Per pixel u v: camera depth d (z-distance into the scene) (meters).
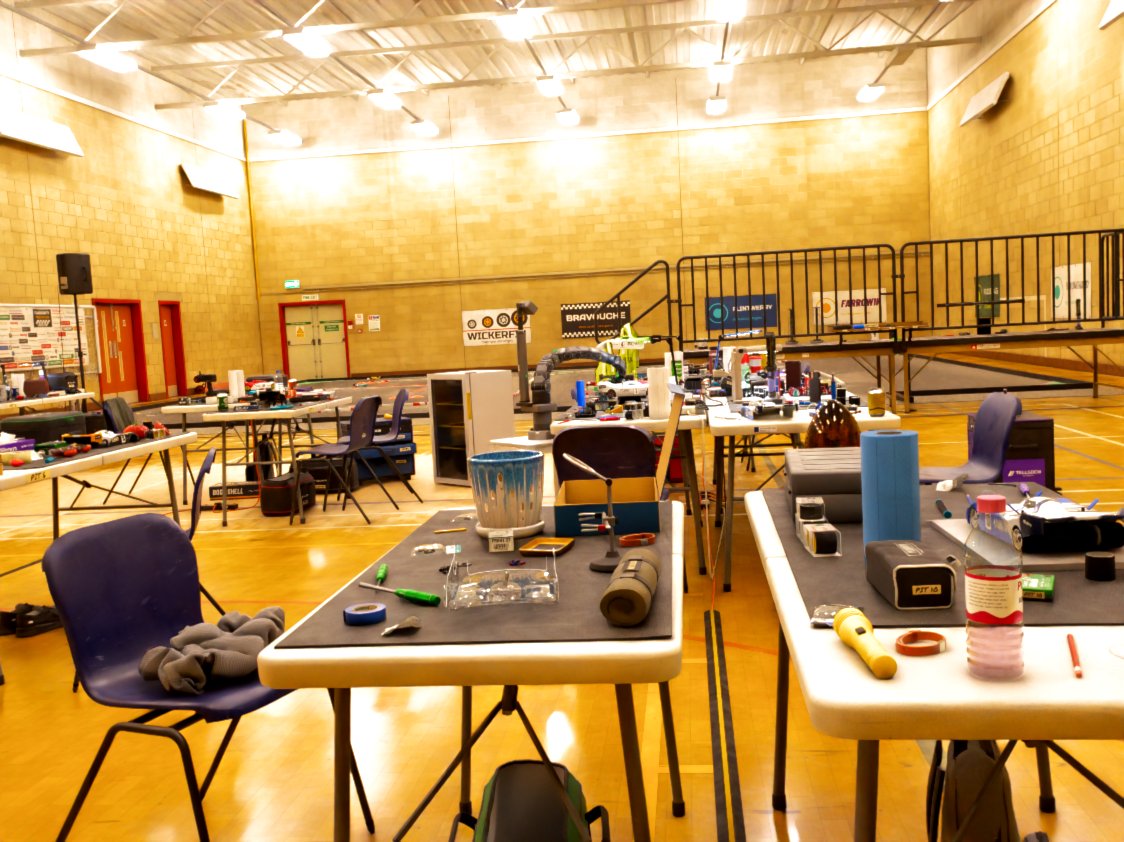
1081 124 16.623
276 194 28.733
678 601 1.711
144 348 22.908
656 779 2.799
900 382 16.638
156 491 8.843
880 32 24.810
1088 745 2.887
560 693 3.487
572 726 3.198
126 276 22.349
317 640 1.587
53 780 3.027
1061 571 1.760
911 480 1.811
